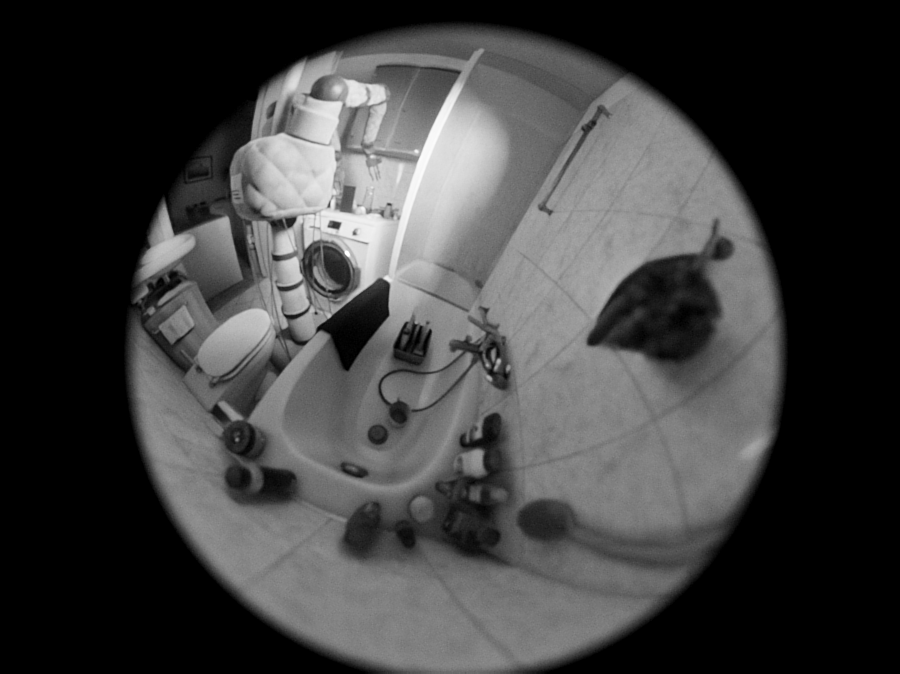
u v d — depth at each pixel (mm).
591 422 184
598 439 161
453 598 64
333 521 183
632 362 151
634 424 122
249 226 642
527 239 691
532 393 343
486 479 351
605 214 224
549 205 532
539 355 369
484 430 350
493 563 149
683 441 59
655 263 107
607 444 145
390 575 89
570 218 363
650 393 115
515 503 232
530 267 570
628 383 149
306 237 717
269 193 167
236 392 335
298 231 736
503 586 84
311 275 858
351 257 819
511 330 563
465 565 143
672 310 61
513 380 440
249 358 381
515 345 500
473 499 290
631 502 78
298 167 180
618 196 177
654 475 72
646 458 90
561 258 381
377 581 71
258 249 827
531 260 578
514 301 621
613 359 182
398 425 709
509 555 161
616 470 117
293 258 453
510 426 369
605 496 110
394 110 361
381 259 1034
